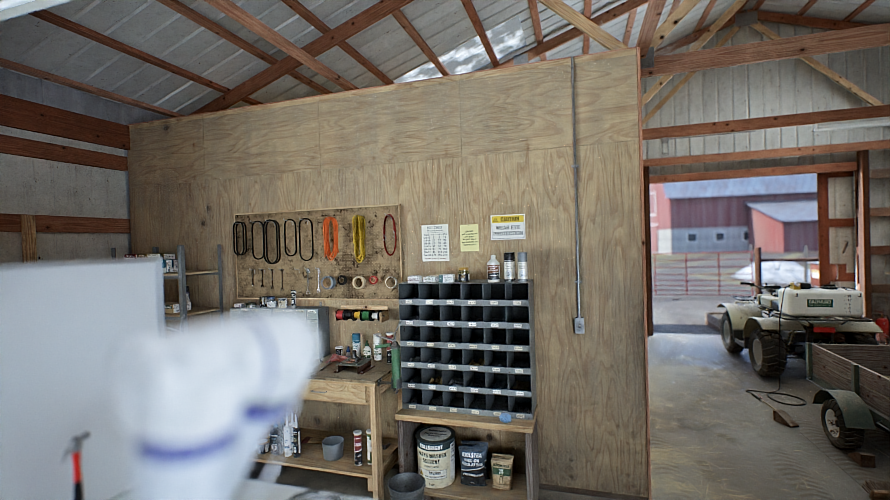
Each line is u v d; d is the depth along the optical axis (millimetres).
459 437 3311
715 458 3484
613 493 2988
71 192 3826
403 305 3182
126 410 507
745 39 7460
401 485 2926
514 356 3166
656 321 9124
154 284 1888
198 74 4239
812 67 7183
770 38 7251
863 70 6987
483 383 3145
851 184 7120
